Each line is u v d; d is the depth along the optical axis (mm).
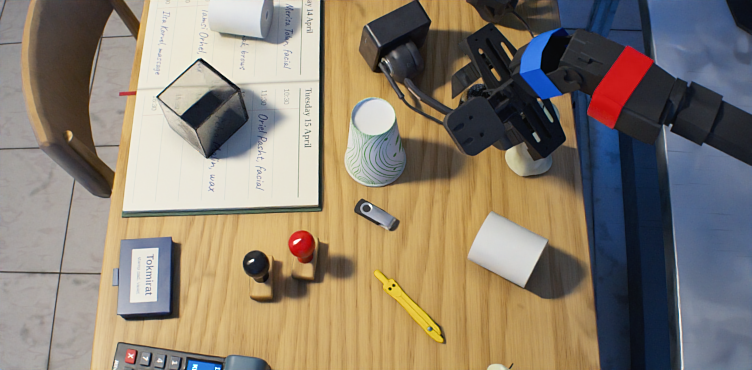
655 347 1467
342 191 1062
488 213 1044
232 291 1008
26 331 1766
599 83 748
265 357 972
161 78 1131
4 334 1764
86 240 1859
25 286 1813
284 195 1050
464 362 964
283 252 1028
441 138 1092
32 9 1164
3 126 1999
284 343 979
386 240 1032
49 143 1071
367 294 1003
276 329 986
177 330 988
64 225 1876
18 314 1784
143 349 953
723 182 1109
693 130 727
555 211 1043
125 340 983
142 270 1004
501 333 977
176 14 1179
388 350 972
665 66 1193
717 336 1015
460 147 802
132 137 1092
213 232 1042
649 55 1240
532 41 799
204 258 1027
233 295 1006
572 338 972
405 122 1103
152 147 1084
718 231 1078
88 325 1771
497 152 1081
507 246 957
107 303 1004
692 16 1233
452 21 1173
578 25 2083
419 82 1130
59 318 1779
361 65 1144
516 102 815
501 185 1060
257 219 1048
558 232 1031
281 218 1048
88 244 1854
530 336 975
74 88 1245
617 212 1694
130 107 1126
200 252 1031
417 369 961
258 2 1102
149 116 1105
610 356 1564
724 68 1191
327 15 1183
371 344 976
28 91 1101
